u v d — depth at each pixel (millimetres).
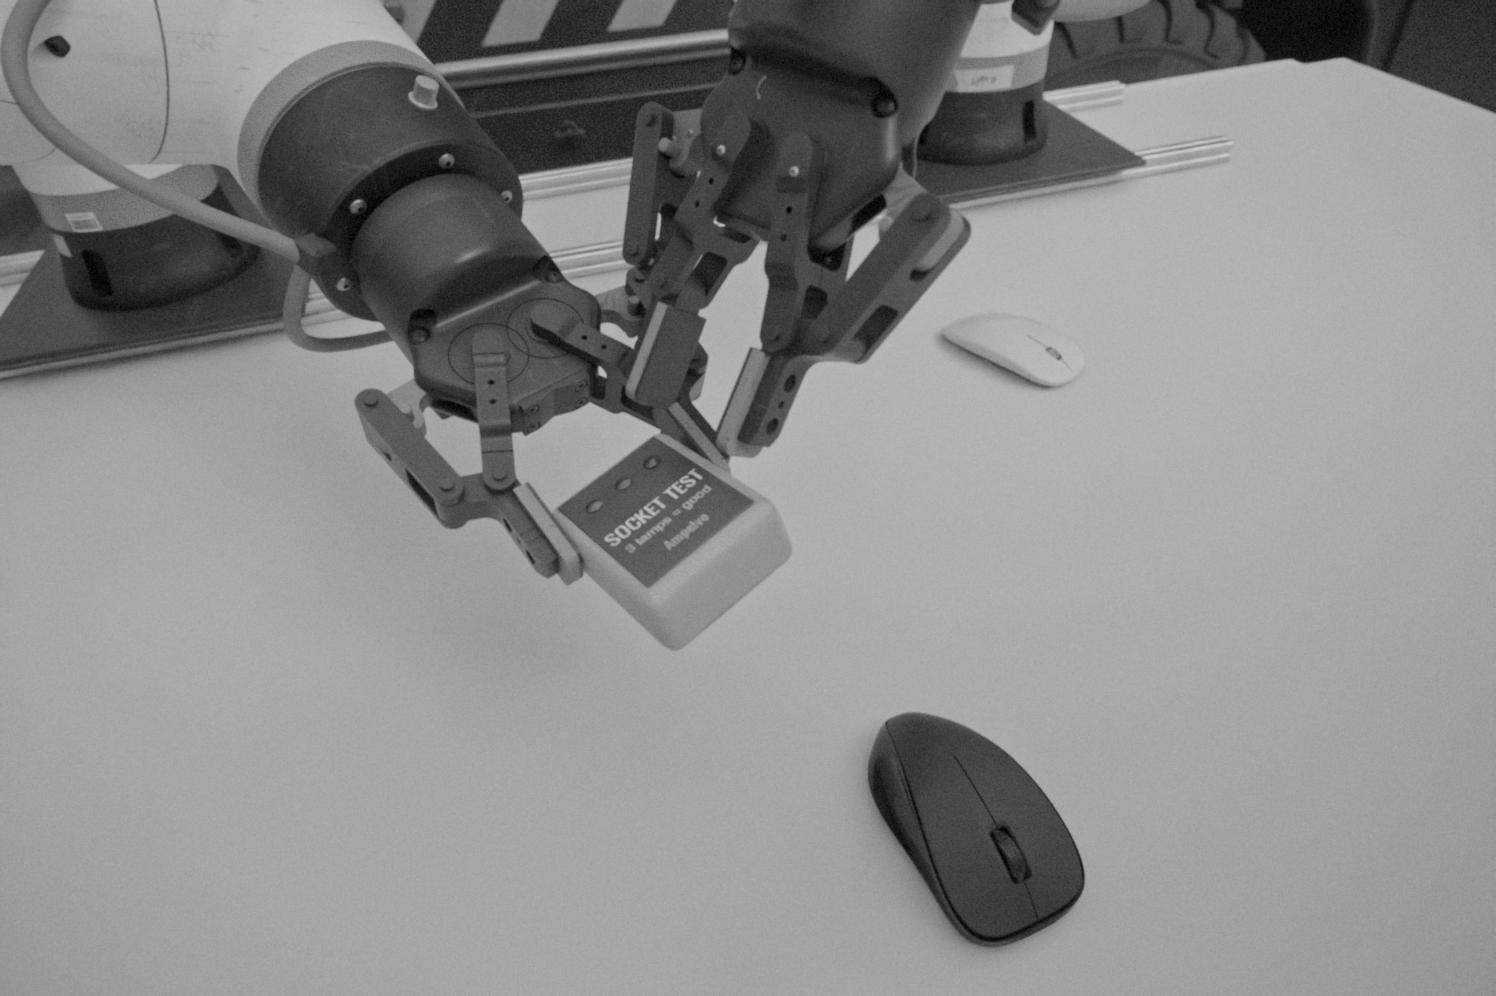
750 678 489
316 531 597
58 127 323
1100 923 383
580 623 525
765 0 288
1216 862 400
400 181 385
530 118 2043
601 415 676
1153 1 2281
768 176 318
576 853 420
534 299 398
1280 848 403
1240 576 523
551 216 944
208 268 797
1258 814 415
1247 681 469
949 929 385
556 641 516
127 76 377
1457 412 622
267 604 550
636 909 399
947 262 303
